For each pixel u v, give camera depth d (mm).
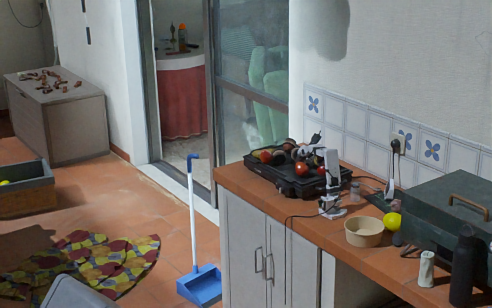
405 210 2347
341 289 2668
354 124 3114
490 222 2121
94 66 5658
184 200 4861
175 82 5765
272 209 2838
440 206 2227
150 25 5110
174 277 3940
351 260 2476
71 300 2327
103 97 5496
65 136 5408
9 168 4894
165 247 4257
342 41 3073
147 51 5162
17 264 4103
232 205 3117
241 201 3034
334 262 2599
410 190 2342
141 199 4889
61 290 2376
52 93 5403
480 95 2519
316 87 3279
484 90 2499
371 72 2965
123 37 5045
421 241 2318
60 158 5441
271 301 3029
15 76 5881
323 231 2616
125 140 5479
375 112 2981
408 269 2358
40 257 4151
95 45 5530
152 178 5221
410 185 2909
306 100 3367
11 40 6454
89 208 4773
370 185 2988
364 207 2795
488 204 2234
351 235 2499
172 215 4652
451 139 2662
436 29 2616
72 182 5181
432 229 2262
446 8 2554
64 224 4561
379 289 2814
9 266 4084
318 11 3160
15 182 4603
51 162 5406
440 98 2680
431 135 2743
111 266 4001
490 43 2431
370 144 3056
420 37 2691
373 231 2592
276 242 2877
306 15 3238
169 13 6439
